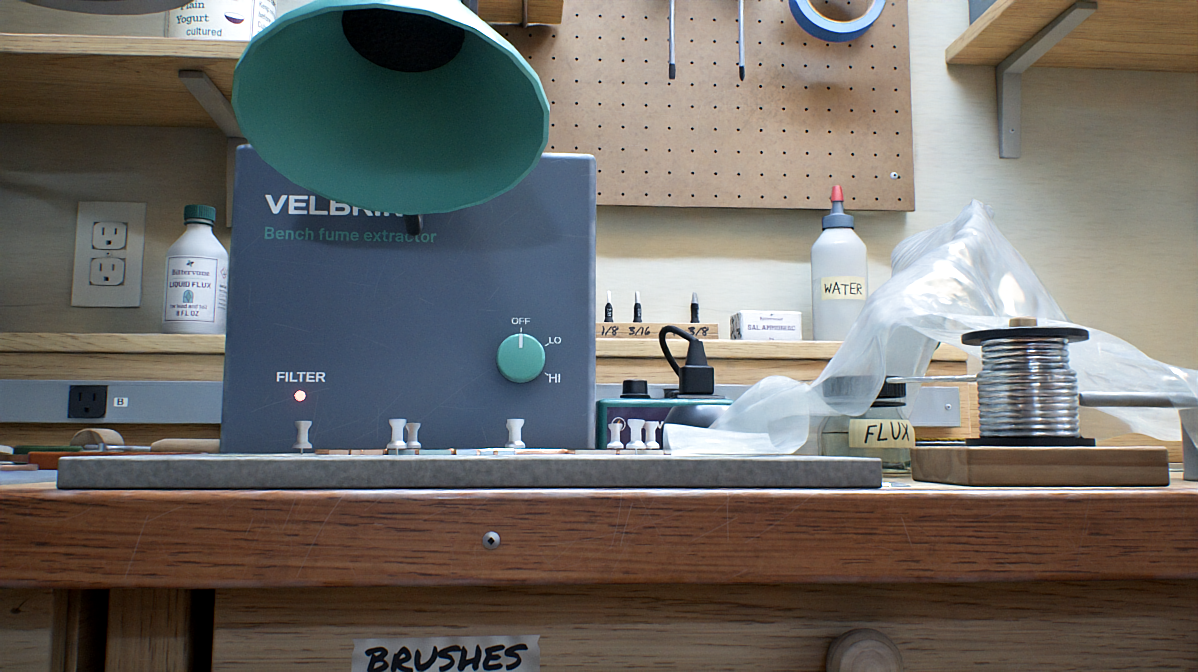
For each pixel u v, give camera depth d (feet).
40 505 1.299
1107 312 3.852
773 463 1.415
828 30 3.642
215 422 3.167
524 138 1.973
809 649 1.594
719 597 1.594
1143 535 1.404
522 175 2.011
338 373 2.209
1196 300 3.886
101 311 3.570
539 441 2.222
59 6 2.649
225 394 2.187
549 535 1.343
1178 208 3.931
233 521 1.315
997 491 1.403
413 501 1.335
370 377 2.213
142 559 1.300
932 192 3.863
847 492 1.384
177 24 3.243
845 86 3.799
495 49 1.886
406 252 2.255
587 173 2.311
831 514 1.375
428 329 2.236
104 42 2.995
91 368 3.230
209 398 3.176
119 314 3.573
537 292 2.266
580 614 1.574
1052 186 3.903
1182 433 1.816
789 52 3.800
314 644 1.539
